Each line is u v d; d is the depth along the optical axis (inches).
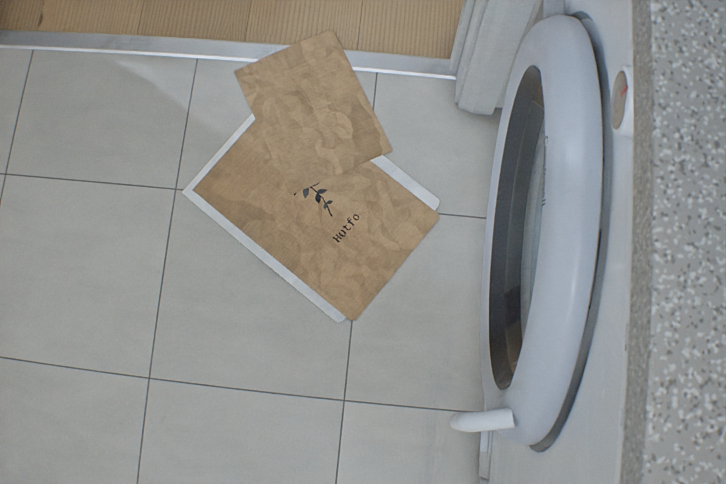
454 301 52.15
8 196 53.68
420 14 56.57
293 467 49.86
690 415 15.49
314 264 52.57
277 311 52.00
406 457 50.00
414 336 51.66
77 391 50.82
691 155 16.68
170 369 51.17
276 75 55.43
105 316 51.90
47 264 52.64
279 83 55.30
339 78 55.38
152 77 55.54
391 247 52.82
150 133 54.64
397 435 50.30
